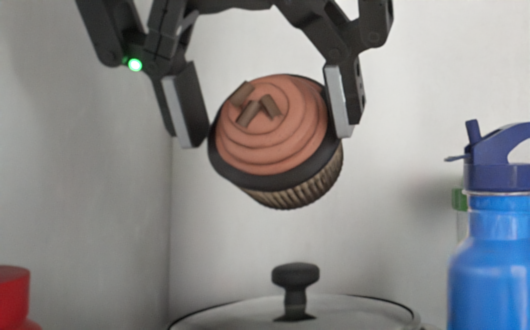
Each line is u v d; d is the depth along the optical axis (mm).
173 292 622
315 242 641
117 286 495
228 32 646
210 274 627
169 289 621
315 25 312
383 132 657
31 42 368
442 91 667
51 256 392
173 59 328
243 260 631
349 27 320
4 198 341
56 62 397
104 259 470
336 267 641
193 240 627
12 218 349
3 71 340
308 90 345
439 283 652
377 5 307
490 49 676
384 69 662
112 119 484
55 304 397
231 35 646
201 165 633
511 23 681
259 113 328
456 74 670
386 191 653
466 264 445
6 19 343
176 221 627
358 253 645
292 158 334
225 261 629
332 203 645
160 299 596
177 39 319
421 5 671
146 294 559
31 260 369
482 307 436
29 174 366
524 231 455
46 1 385
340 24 332
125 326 511
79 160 429
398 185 654
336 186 647
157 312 588
